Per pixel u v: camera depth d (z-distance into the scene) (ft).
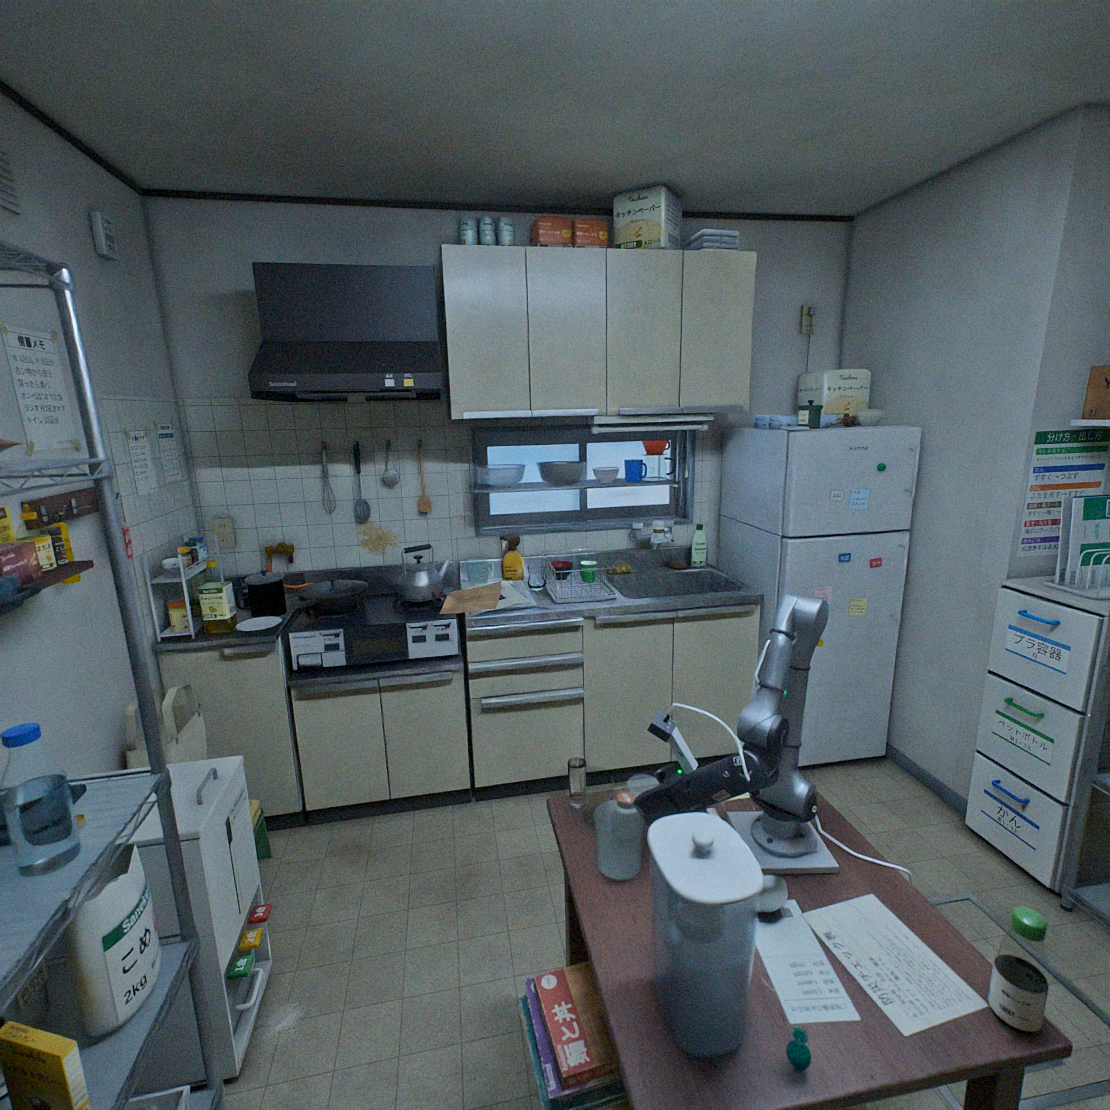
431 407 8.447
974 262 7.036
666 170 7.015
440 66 4.833
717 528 9.672
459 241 8.058
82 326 5.882
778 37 4.583
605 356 7.611
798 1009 2.873
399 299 7.084
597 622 7.631
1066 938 5.928
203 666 6.959
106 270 6.396
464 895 6.552
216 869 4.580
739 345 7.902
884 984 2.986
